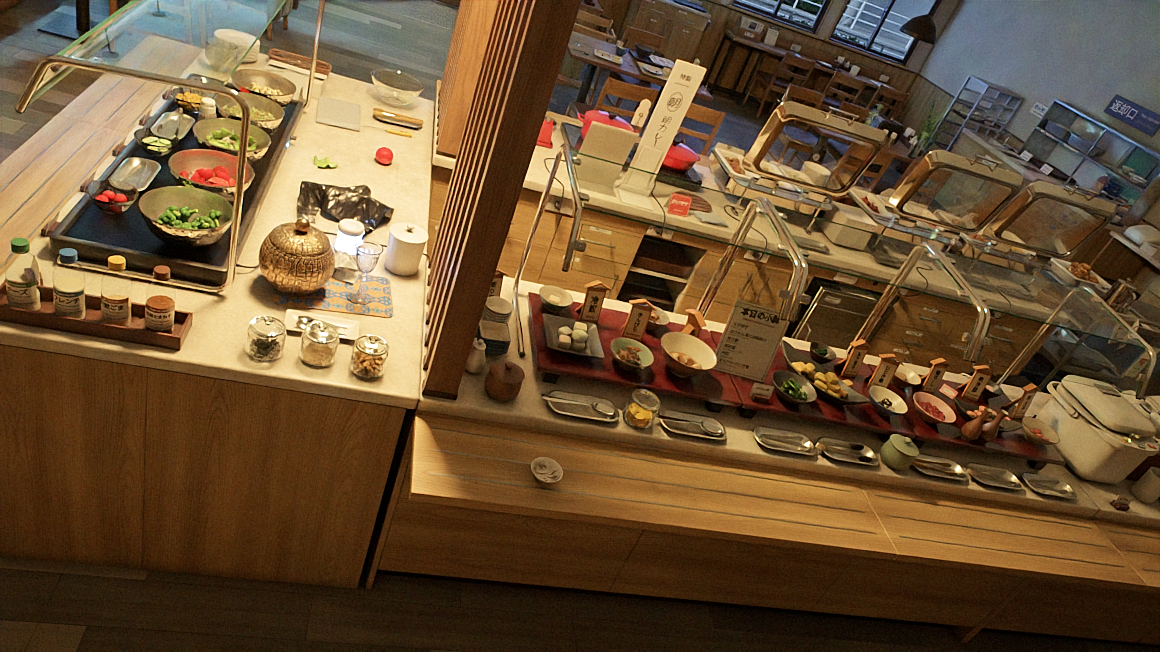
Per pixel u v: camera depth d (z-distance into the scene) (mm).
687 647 2581
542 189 3199
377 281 2292
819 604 2738
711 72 9364
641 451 2138
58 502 1991
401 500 2149
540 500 1861
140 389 1812
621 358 2204
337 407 1921
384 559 2291
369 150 3014
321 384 1872
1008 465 2648
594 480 1980
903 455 2342
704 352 2318
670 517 1961
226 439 1937
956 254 4281
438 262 2209
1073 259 6557
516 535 2302
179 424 1889
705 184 3847
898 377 2638
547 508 1847
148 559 2161
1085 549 2472
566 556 2392
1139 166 8830
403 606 2358
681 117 3183
